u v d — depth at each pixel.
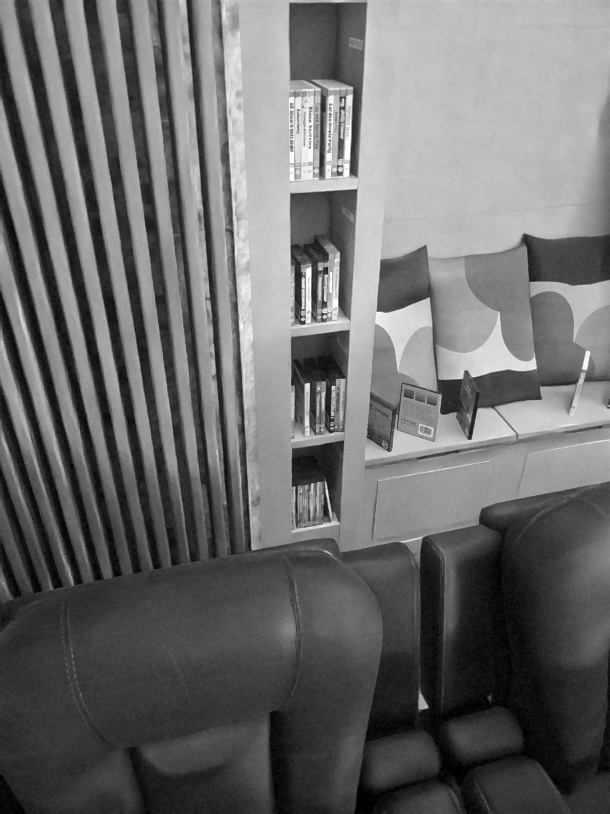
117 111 0.997
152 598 0.900
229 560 0.997
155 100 1.003
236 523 1.544
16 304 1.120
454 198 2.118
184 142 1.047
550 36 1.911
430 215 2.129
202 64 0.993
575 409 2.278
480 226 2.201
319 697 0.971
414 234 2.152
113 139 1.146
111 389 1.259
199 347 1.259
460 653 1.211
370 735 1.269
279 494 1.982
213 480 1.453
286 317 1.650
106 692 0.860
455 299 2.181
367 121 1.433
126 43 1.074
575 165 2.167
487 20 1.840
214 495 1.478
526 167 2.124
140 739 0.923
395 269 2.096
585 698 1.129
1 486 1.366
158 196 1.083
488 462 2.216
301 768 1.030
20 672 0.841
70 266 1.151
